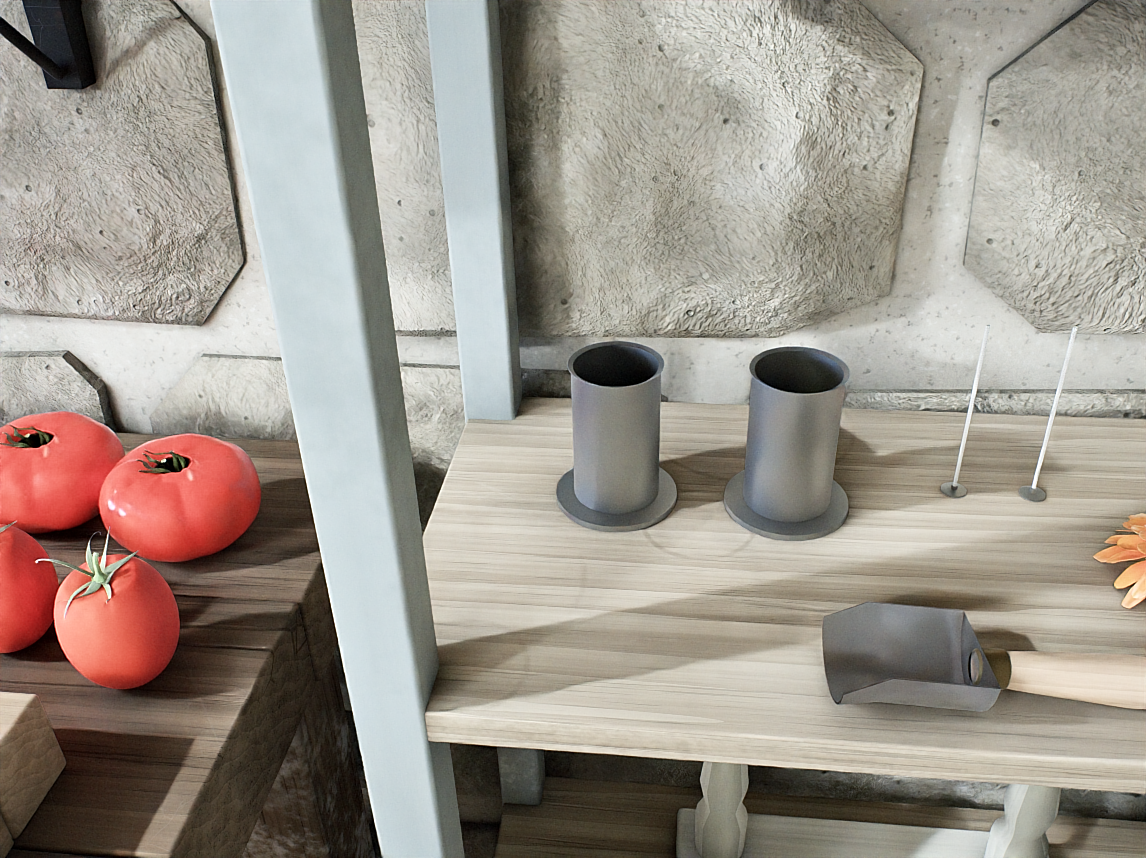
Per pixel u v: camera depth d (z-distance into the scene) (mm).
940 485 618
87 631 504
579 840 875
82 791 492
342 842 883
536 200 656
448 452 770
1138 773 446
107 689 548
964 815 887
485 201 613
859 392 718
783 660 499
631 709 475
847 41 586
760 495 583
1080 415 696
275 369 754
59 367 771
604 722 469
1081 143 602
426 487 788
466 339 664
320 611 635
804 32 587
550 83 616
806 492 573
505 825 890
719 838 808
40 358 772
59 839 470
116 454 664
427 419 757
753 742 462
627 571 558
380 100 636
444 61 571
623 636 516
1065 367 562
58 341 775
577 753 956
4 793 458
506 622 527
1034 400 699
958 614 493
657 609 532
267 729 565
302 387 385
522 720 472
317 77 322
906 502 605
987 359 698
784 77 601
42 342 777
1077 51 577
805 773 915
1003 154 614
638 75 609
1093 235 629
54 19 613
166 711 534
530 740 478
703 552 570
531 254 678
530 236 670
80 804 486
